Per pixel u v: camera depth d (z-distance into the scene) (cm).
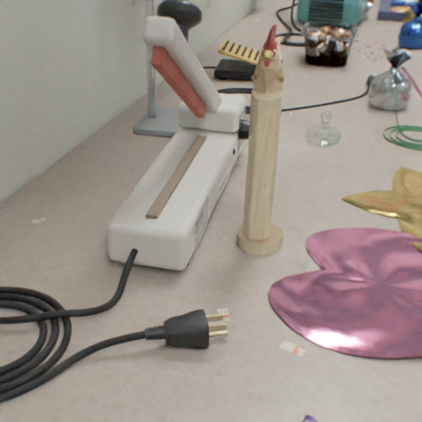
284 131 97.2
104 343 51.9
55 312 55.0
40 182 79.8
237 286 61.4
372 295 60.5
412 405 48.7
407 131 98.4
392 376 51.4
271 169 62.7
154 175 70.8
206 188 68.7
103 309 56.6
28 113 77.6
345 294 60.3
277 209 75.3
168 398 48.5
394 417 47.6
